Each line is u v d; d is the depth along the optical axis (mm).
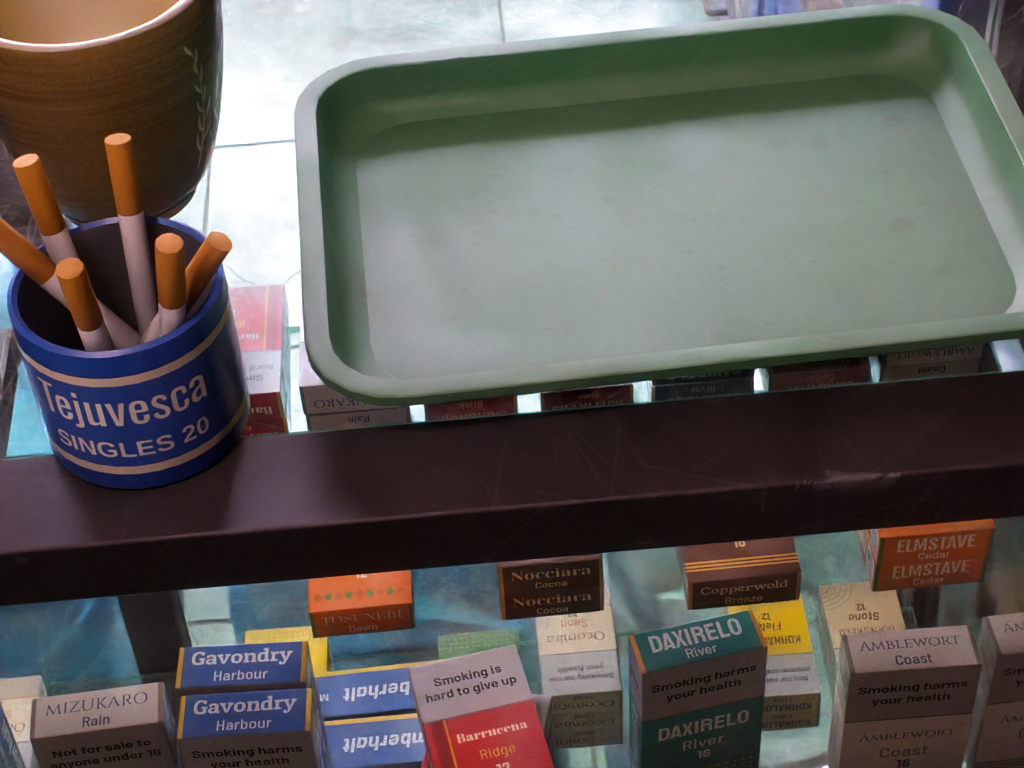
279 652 809
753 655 797
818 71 711
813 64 711
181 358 551
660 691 799
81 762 794
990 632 795
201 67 625
